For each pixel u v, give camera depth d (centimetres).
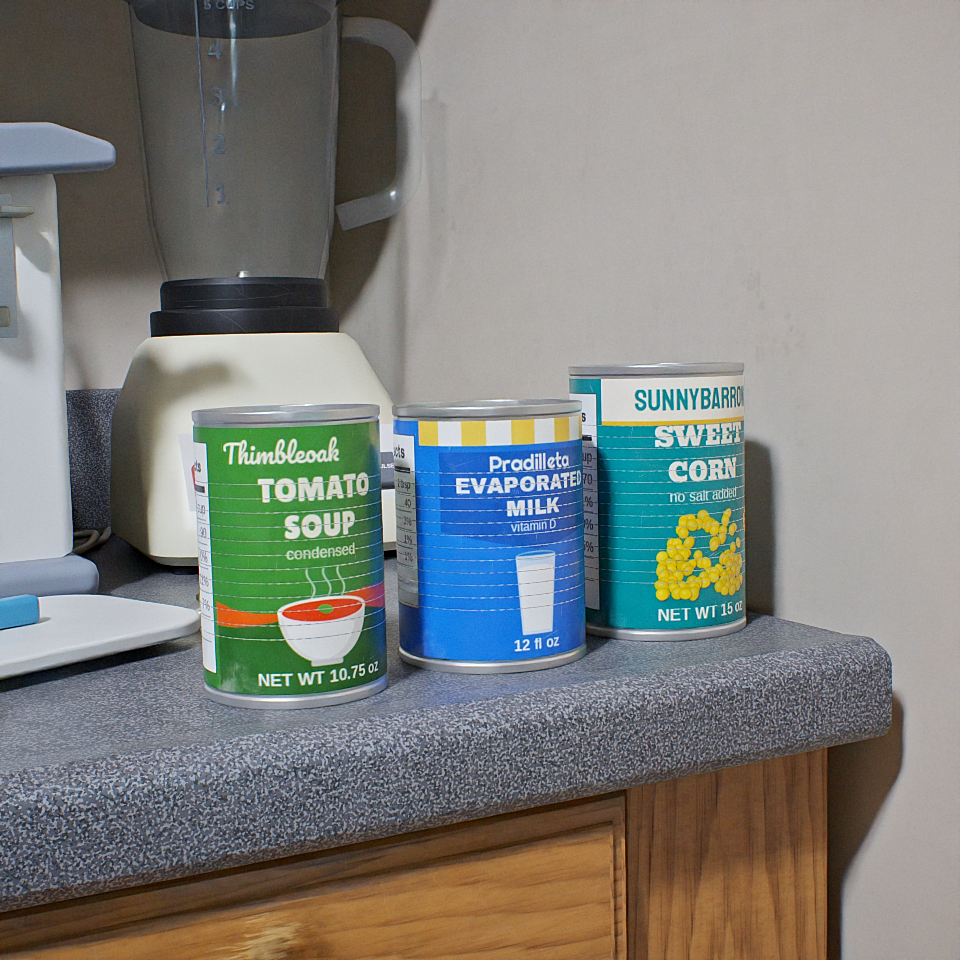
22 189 66.8
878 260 57.3
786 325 62.6
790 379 62.6
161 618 58.3
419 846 47.8
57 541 68.7
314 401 81.8
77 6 99.8
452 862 48.0
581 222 77.2
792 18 60.9
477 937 48.6
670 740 50.3
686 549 56.8
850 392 59.3
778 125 62.2
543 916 49.8
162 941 43.2
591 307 76.8
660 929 54.8
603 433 57.3
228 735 44.0
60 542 68.8
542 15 79.4
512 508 51.6
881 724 55.2
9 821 39.5
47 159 65.2
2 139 64.0
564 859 50.1
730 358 66.3
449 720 46.5
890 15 55.7
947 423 54.5
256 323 82.3
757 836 56.8
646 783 50.3
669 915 55.0
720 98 65.7
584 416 58.1
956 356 53.9
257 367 81.2
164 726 45.7
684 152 68.5
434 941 47.8
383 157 99.9
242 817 42.8
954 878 55.7
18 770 40.7
